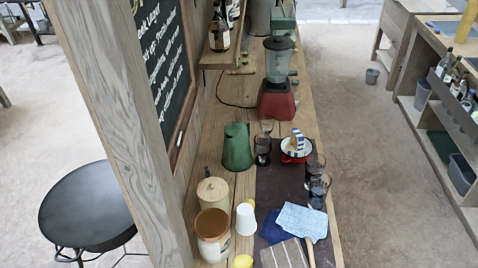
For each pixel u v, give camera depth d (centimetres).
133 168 72.3
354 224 227.8
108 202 166.1
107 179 175.6
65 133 320.6
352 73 389.4
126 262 212.3
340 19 524.6
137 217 85.2
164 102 102.8
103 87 58.5
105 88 58.6
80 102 363.0
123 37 54.3
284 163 150.8
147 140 66.8
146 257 214.6
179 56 120.2
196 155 157.5
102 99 60.3
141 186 76.3
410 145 288.1
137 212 83.3
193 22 148.7
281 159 146.4
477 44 239.1
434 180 255.6
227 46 150.2
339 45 449.9
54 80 404.6
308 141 153.1
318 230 119.7
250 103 189.7
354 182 257.6
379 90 358.7
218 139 166.0
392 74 342.8
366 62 409.4
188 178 143.5
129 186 76.6
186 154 139.1
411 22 305.5
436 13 297.5
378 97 348.2
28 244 225.1
